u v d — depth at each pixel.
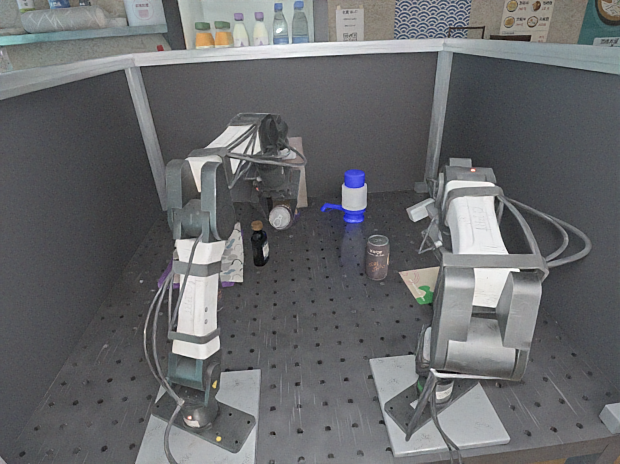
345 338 0.840
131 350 0.830
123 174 1.160
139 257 1.182
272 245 1.216
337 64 1.300
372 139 1.453
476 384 0.696
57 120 0.837
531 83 0.874
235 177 0.602
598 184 0.701
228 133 0.646
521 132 0.931
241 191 1.519
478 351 0.365
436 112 1.378
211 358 0.605
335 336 0.846
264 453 0.614
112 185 1.083
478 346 0.366
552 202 0.837
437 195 0.545
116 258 1.076
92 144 0.985
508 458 0.612
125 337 0.867
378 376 0.727
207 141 1.401
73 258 0.865
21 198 0.706
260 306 0.949
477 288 0.383
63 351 0.799
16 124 0.704
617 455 0.673
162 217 1.437
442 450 0.600
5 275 0.652
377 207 1.439
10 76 0.643
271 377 0.752
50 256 0.782
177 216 0.568
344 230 1.287
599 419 0.636
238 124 0.670
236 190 1.515
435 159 1.478
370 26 1.887
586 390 0.690
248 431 0.625
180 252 0.575
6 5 1.676
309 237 1.253
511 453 0.602
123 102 1.192
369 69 1.317
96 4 1.717
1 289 0.640
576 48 0.677
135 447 0.629
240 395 0.700
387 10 1.856
